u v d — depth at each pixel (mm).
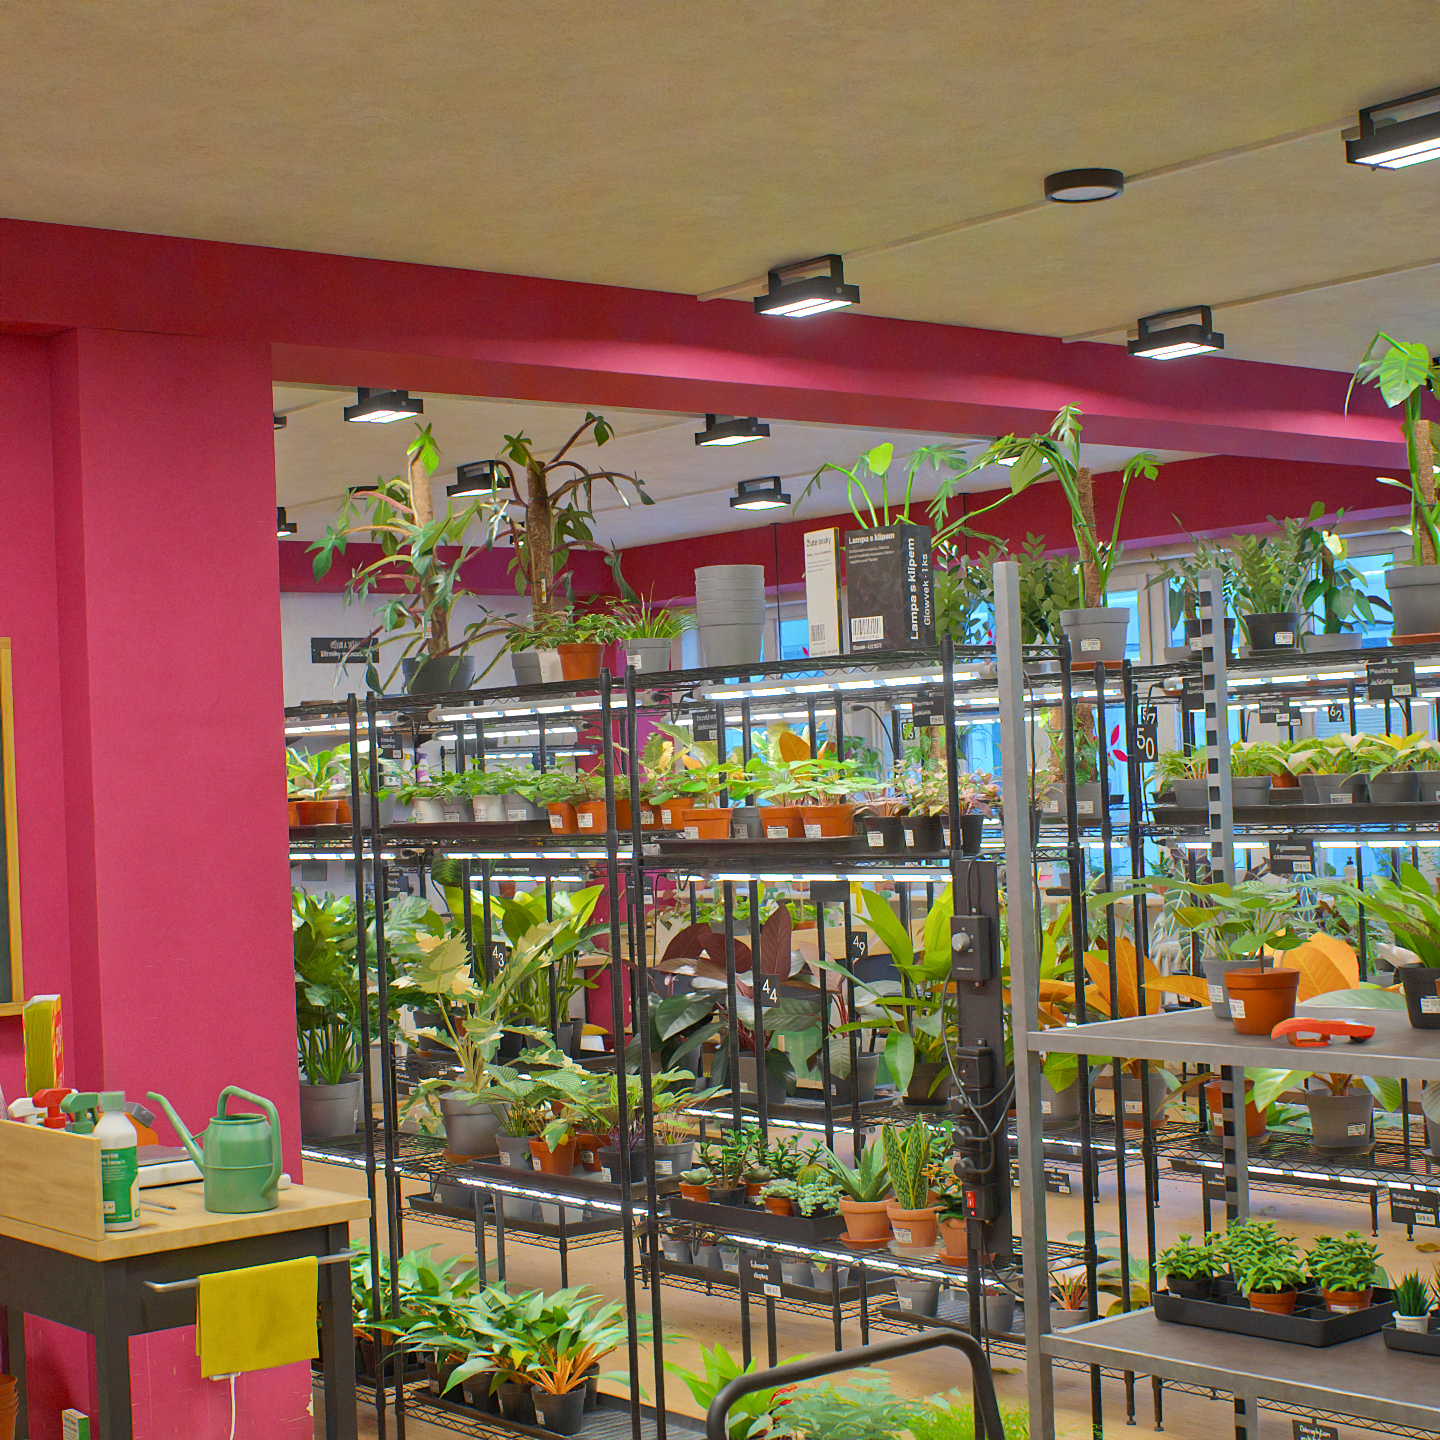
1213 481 10900
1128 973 6056
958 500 12102
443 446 9609
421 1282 6106
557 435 9440
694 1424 5491
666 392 7006
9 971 5625
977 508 12005
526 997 8032
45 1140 4034
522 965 5809
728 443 9023
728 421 8902
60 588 5735
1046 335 7674
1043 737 12246
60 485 5726
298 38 4328
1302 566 5762
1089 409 7796
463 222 5808
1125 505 11290
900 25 4403
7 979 5622
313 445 9425
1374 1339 3995
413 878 13773
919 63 4648
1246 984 3956
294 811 6360
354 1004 6081
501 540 13385
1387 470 10204
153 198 5437
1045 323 7464
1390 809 5312
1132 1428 5848
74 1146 3951
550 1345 5620
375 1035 6163
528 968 5921
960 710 9356
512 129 4999
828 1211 4822
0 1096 4856
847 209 5840
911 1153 4626
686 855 5032
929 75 4731
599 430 7583
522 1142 5582
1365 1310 4016
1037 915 4422
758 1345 6881
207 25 4230
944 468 10989
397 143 5068
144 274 5759
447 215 5729
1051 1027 6169
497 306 6387
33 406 5732
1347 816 5402
